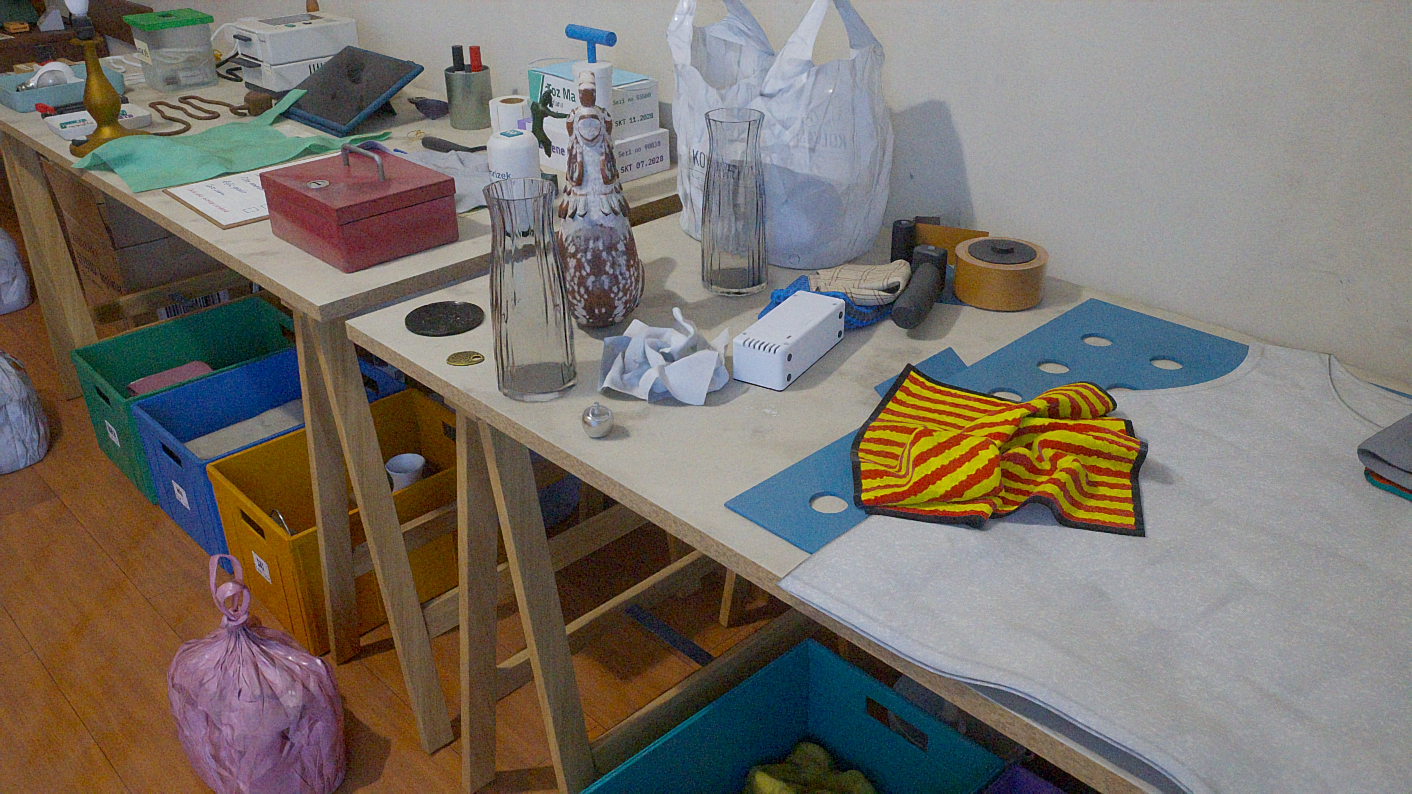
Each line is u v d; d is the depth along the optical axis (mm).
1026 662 742
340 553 1779
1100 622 798
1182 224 1259
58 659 1925
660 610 2019
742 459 1018
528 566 1303
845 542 891
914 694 1665
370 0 2341
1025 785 1362
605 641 1948
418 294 2620
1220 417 1053
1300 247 1176
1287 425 1039
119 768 1709
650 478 992
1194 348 1191
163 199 1683
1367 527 897
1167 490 947
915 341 1227
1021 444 1002
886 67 1474
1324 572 848
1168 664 761
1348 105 1100
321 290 1371
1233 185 1205
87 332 2486
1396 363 1147
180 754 1732
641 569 2125
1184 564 858
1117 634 786
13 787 1679
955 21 1379
